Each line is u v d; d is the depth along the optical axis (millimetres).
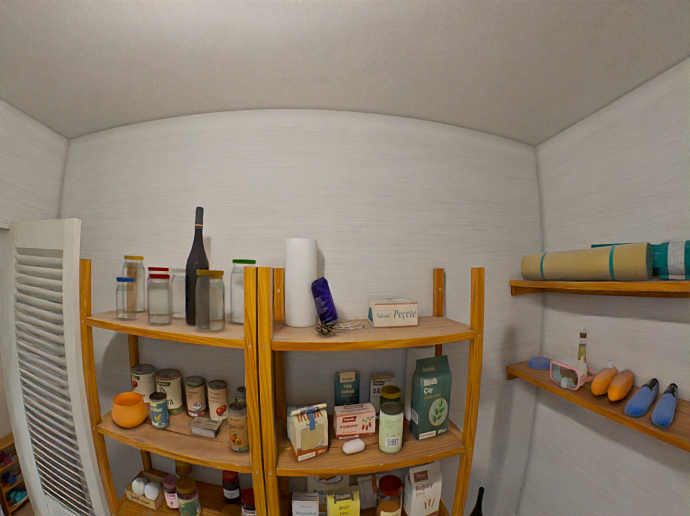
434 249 1026
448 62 704
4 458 718
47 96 552
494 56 635
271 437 626
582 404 577
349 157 1013
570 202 903
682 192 346
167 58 633
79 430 534
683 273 282
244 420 681
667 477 261
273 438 627
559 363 736
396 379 981
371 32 629
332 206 995
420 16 558
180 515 665
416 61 722
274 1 525
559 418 869
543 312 1071
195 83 777
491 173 1077
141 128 933
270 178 979
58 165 826
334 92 902
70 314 561
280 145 990
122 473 822
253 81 817
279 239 969
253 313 642
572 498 670
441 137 1059
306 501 703
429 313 1009
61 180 858
